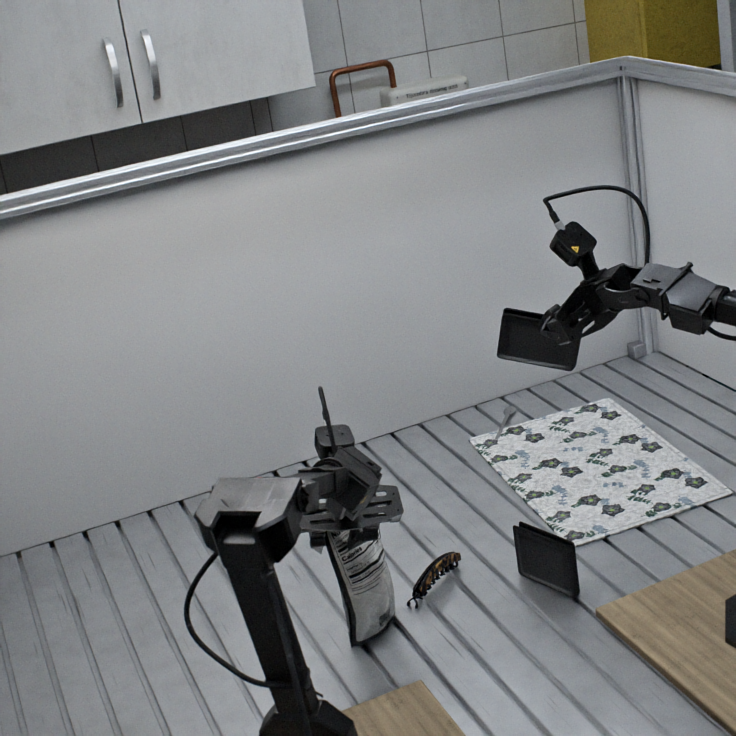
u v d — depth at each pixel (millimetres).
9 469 2040
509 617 1739
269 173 2119
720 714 1462
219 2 2353
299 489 1198
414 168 2240
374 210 2225
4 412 2013
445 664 1653
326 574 1906
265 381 2213
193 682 1696
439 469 2191
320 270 2208
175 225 2068
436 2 2863
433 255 2302
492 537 1951
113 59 2262
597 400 2377
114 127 2329
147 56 2321
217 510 1175
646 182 2436
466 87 2850
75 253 2003
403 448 2287
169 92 2357
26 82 2237
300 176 2146
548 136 2348
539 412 2360
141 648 1768
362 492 1404
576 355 1757
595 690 1561
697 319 1494
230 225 2111
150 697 1672
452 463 2207
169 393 2137
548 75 2284
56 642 1804
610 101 2390
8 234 1945
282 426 2251
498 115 2289
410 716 1534
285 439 2260
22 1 2196
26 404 2027
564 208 2404
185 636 1786
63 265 1998
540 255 2407
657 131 2353
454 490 2125
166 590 1913
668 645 1606
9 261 1957
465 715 1546
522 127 2318
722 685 1513
